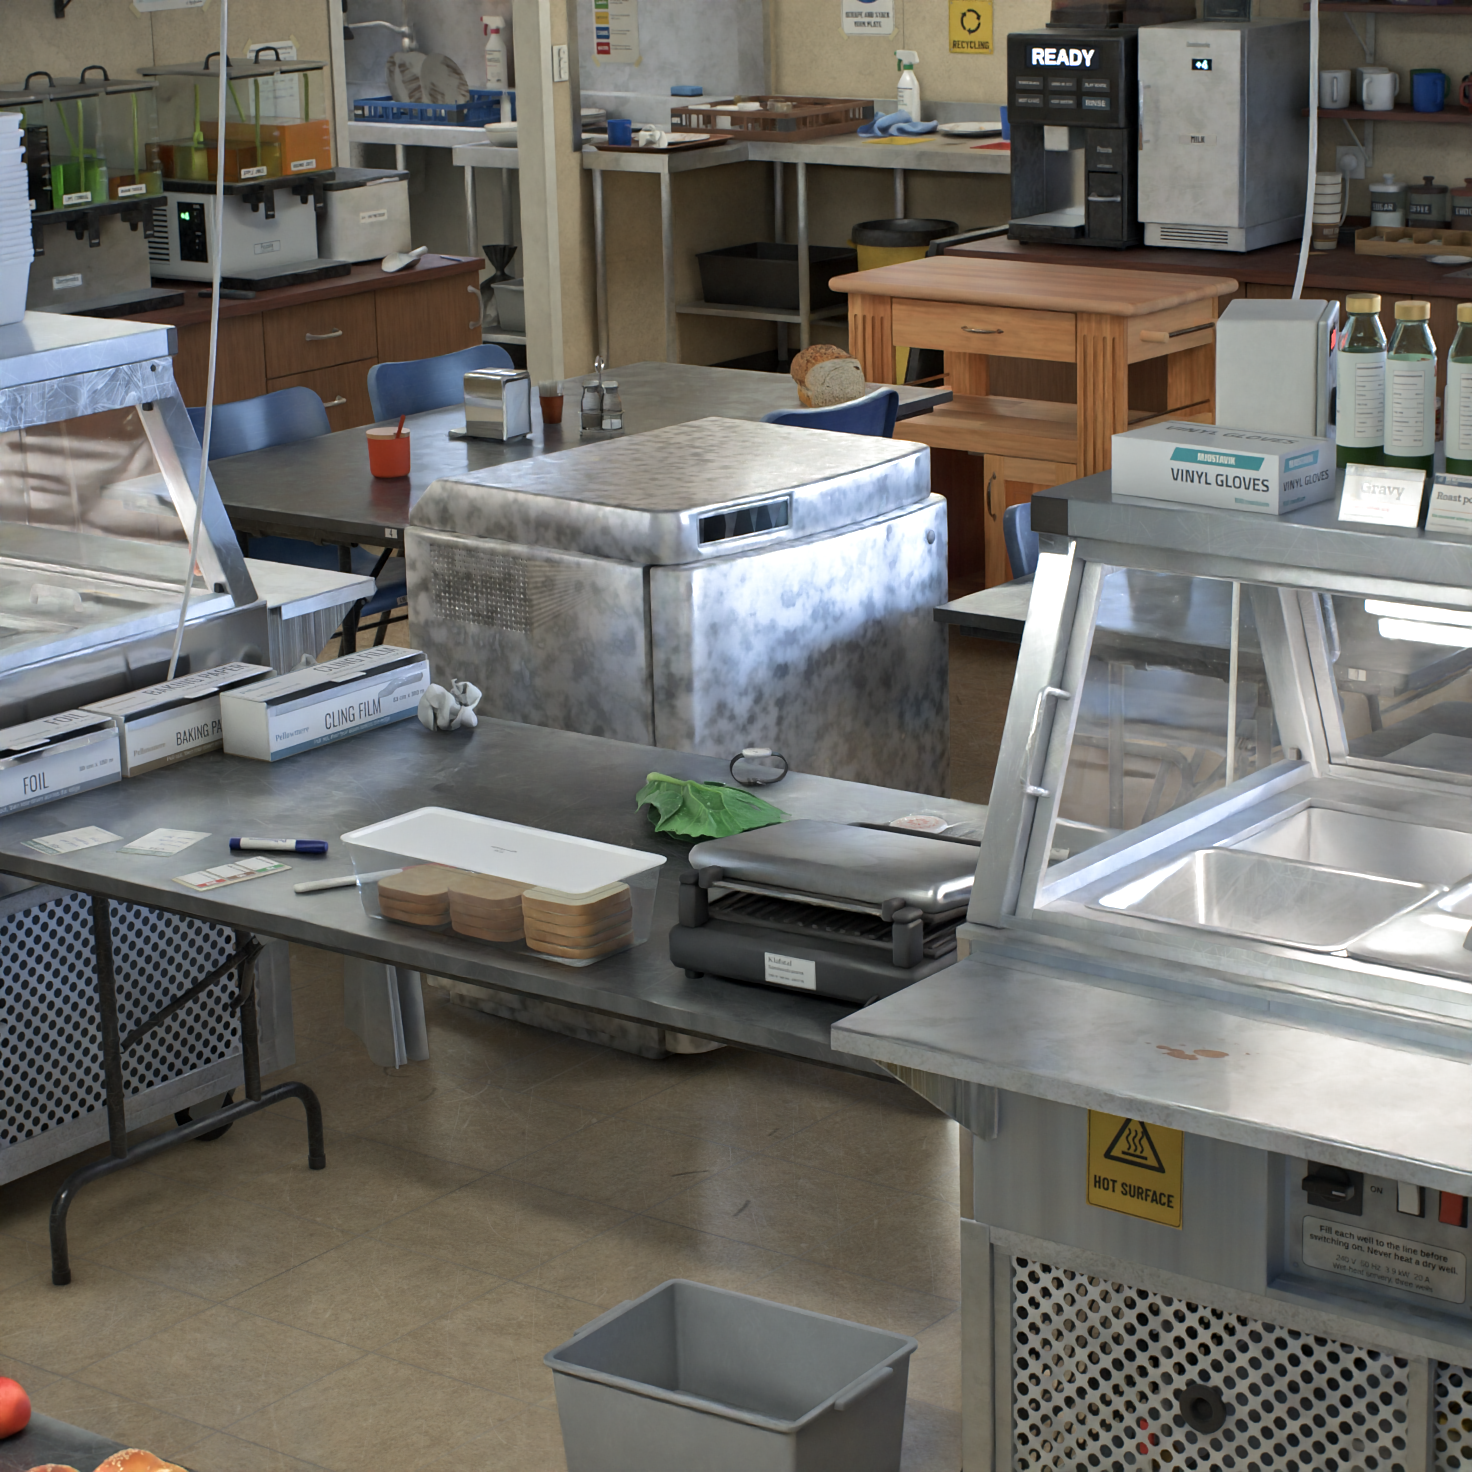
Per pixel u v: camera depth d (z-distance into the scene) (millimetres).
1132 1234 3935
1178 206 9370
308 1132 5767
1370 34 9471
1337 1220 3815
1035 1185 4001
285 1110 6038
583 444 7789
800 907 4366
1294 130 9441
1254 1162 3817
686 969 4365
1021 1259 4420
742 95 12884
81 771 5227
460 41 13725
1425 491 3771
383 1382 5012
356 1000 5995
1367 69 9389
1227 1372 3915
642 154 11934
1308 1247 3845
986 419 8900
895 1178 5679
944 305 8743
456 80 13400
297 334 10284
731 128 12325
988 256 9572
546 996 4443
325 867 4846
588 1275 5348
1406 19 9405
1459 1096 3512
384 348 10579
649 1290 5289
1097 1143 3934
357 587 5905
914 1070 3856
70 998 5539
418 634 6340
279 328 10224
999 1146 4019
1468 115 9104
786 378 8543
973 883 3997
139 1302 5296
